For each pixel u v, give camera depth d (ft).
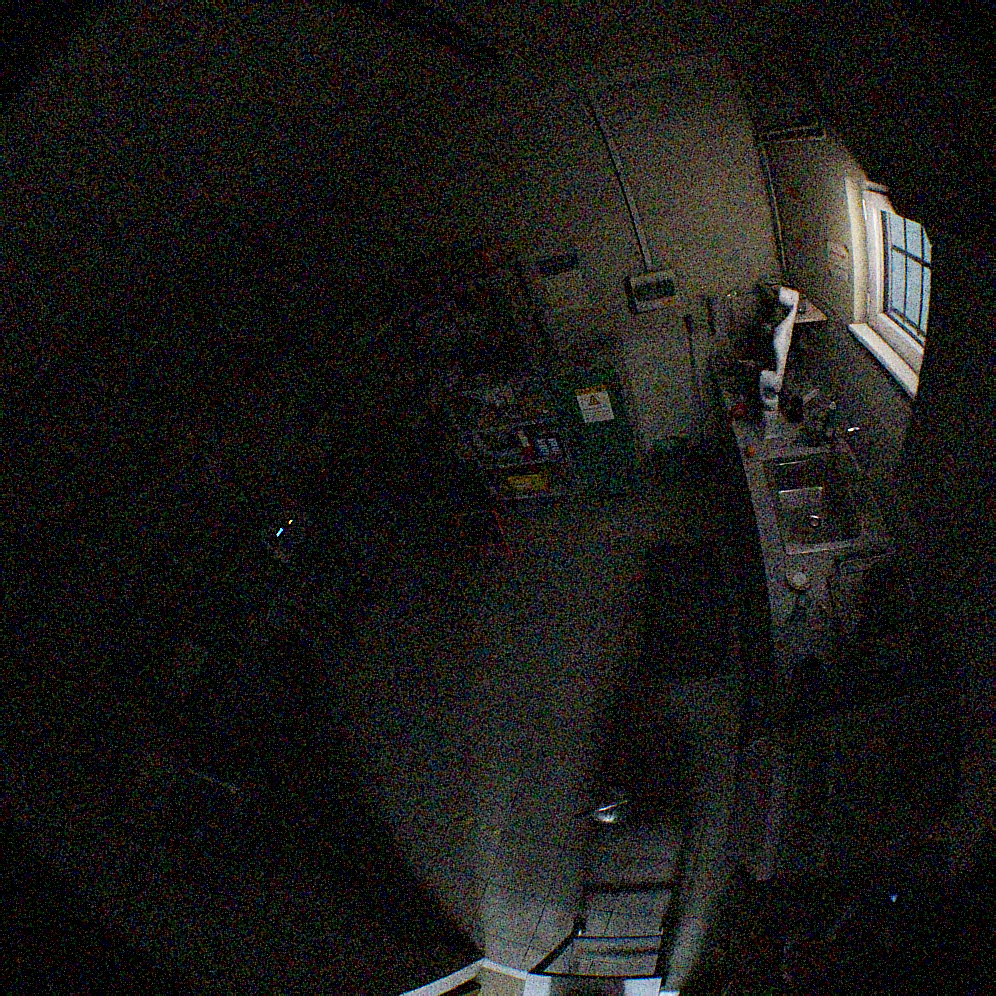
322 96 2.301
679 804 3.942
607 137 5.105
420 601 9.465
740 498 6.418
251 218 4.693
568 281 7.446
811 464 4.580
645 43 2.950
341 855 4.422
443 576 9.867
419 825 4.876
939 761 0.849
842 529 4.003
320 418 10.862
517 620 8.011
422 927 2.993
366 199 7.029
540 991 1.039
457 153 5.996
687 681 5.558
